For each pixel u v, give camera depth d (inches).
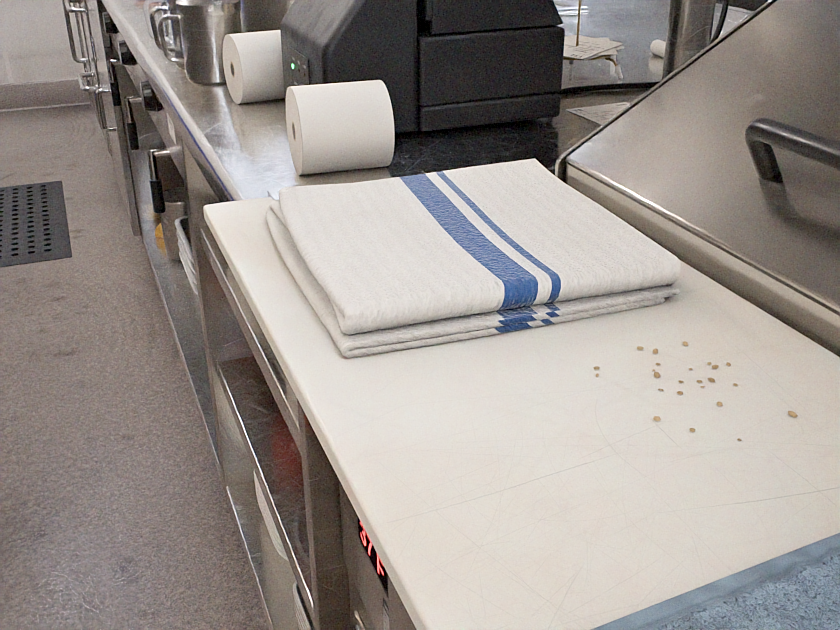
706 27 33.14
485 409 16.32
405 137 33.97
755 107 24.50
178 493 72.80
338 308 18.55
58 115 179.76
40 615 61.16
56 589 63.32
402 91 32.68
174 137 53.75
